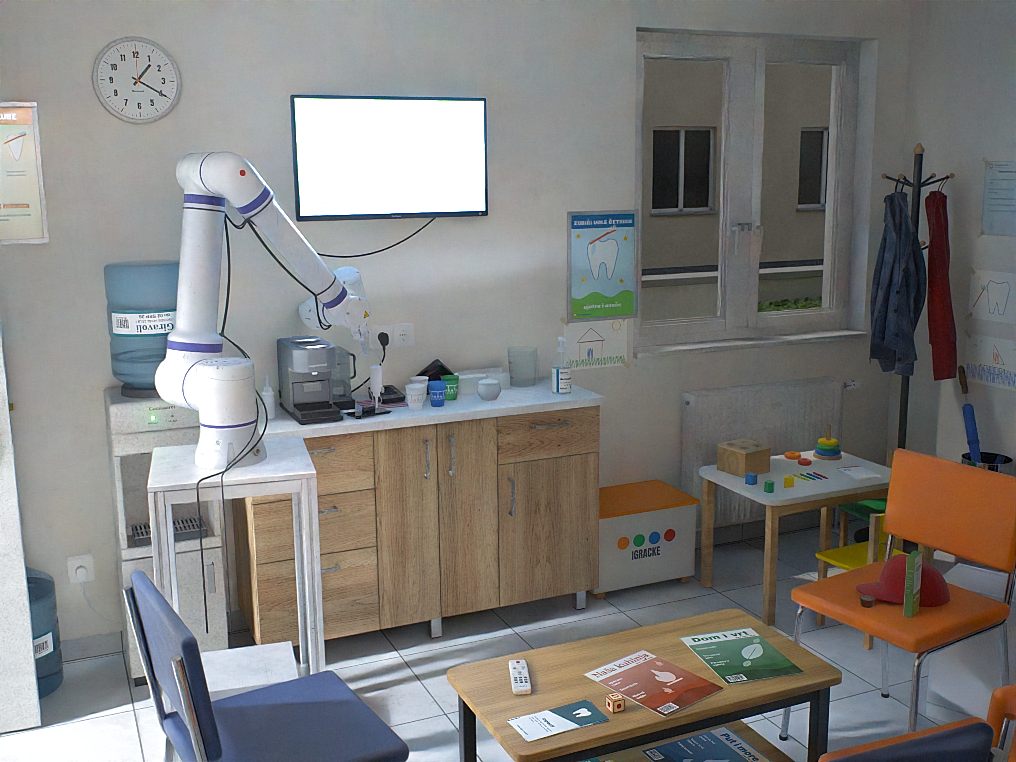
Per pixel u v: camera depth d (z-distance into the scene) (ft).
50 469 11.928
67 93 11.366
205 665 10.387
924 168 15.747
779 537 16.174
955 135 15.169
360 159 12.563
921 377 16.158
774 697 8.373
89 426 12.020
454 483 12.380
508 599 12.934
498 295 13.794
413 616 12.452
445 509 12.389
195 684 6.583
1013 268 14.460
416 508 12.237
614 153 14.132
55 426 11.874
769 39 15.238
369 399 12.949
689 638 9.314
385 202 12.772
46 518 11.997
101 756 10.310
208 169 9.715
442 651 12.474
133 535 11.443
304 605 11.033
